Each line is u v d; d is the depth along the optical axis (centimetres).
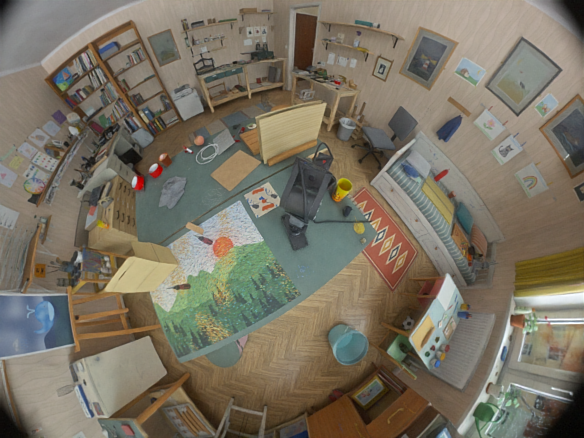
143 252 40.7
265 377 79.8
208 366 80.2
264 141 68.4
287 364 87.2
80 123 82.8
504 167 49.6
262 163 86.5
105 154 102.0
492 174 64.8
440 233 105.7
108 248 95.9
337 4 81.9
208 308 50.8
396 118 140.5
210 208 72.7
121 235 102.5
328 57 164.4
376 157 183.8
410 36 62.1
